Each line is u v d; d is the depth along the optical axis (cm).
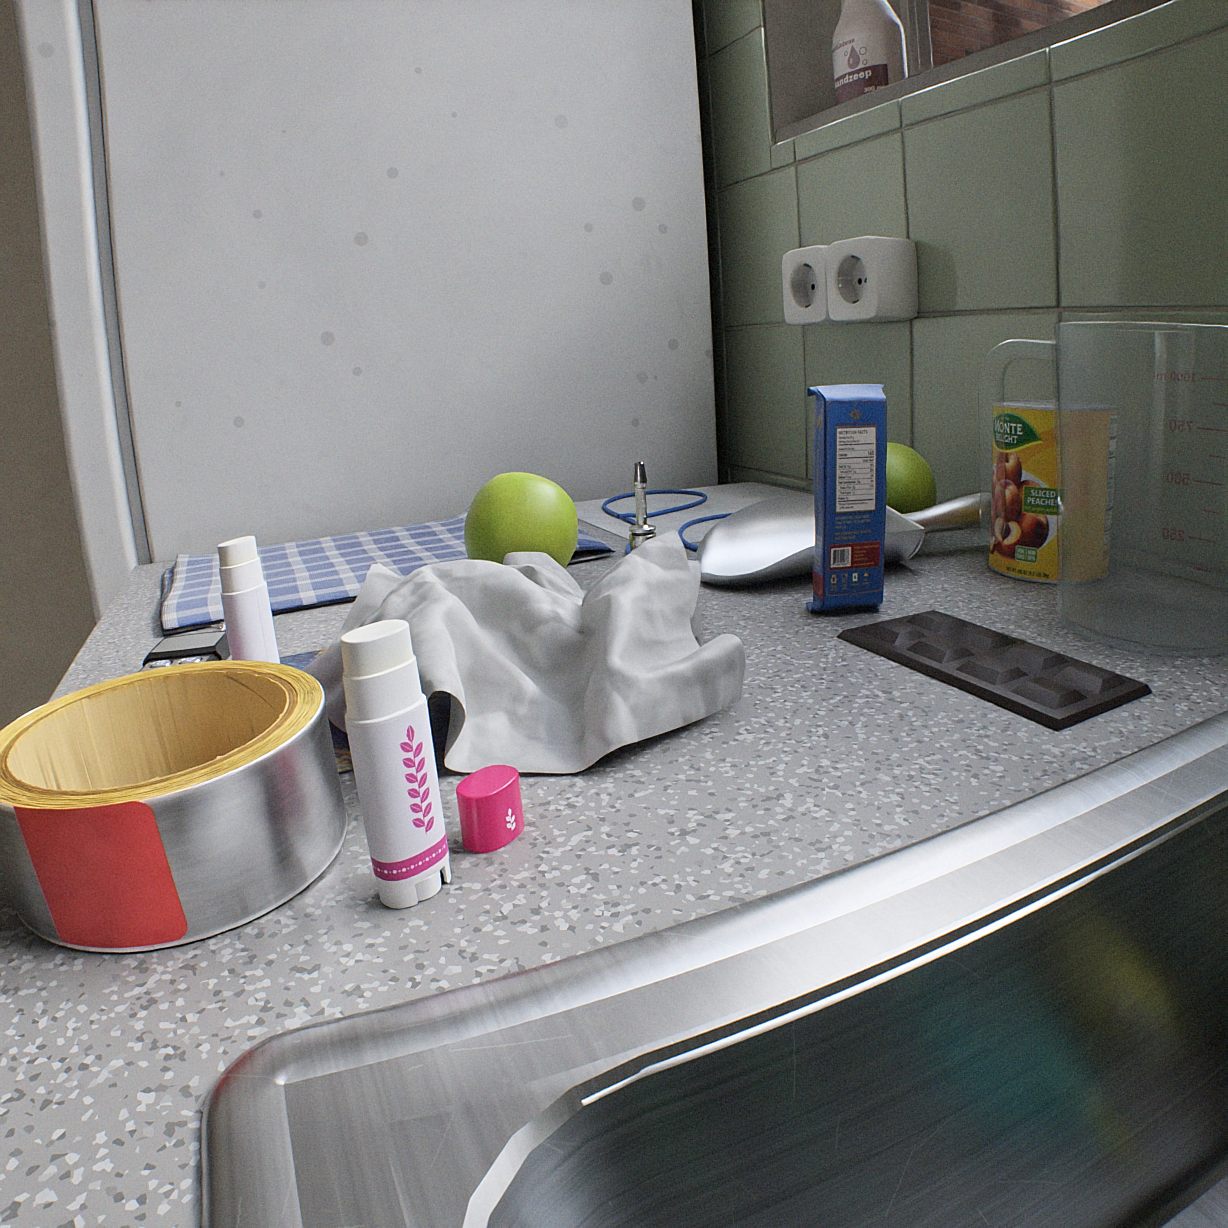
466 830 24.2
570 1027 17.0
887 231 65.8
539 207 78.0
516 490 49.5
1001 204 54.2
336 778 25.0
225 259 68.6
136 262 65.7
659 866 23.1
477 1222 12.6
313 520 77.5
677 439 89.6
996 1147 21.7
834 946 18.9
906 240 62.8
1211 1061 26.8
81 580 123.7
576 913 21.3
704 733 31.3
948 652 35.5
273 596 52.6
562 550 50.3
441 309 77.2
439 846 22.2
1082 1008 21.8
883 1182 19.9
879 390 41.3
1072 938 20.7
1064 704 30.0
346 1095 15.2
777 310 82.8
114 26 59.5
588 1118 15.4
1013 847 21.9
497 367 80.6
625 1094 15.8
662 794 27.1
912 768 27.4
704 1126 16.9
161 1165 13.5
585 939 20.2
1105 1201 25.8
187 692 27.7
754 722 31.9
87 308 65.0
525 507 49.1
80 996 18.0
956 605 44.3
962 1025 19.6
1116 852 21.1
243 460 73.7
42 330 112.4
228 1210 12.3
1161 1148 26.7
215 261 68.3
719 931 19.6
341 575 57.0
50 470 117.9
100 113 61.9
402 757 20.8
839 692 34.1
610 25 75.5
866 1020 18.1
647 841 24.4
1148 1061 24.5
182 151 64.6
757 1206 18.2
